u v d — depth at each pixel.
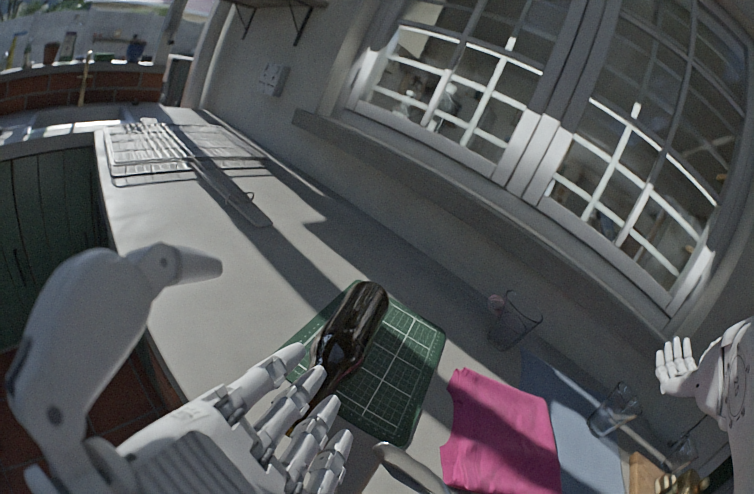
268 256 0.441
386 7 0.665
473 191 0.669
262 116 0.951
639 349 0.400
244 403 0.096
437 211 0.670
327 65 0.740
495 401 0.338
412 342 0.399
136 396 0.762
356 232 0.640
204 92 1.185
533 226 0.602
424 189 0.630
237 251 0.417
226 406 0.085
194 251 0.083
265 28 0.871
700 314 0.327
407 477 0.219
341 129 0.720
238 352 0.276
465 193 0.610
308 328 0.347
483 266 0.632
